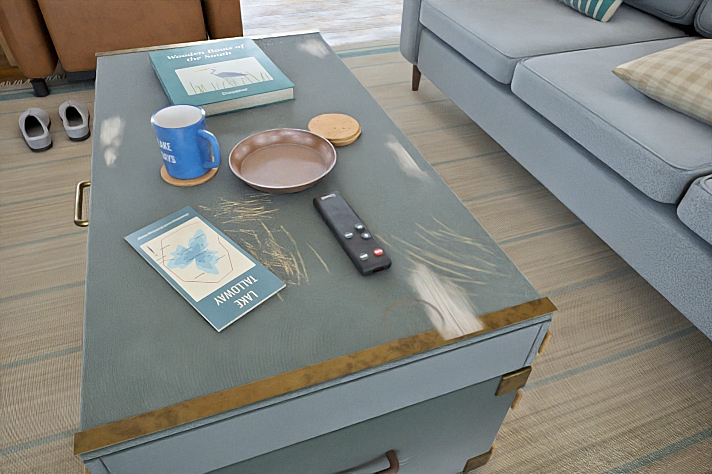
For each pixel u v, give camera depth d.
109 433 0.490
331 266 0.671
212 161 0.844
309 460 0.653
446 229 0.733
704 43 1.123
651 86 1.073
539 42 1.408
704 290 0.975
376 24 2.731
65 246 1.354
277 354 0.565
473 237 0.721
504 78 1.402
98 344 0.569
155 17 1.911
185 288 0.629
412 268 0.672
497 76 1.415
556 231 1.444
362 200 0.781
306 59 1.188
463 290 0.644
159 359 0.556
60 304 1.202
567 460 0.944
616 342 1.153
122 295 0.625
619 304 1.240
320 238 0.713
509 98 1.436
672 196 0.989
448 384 0.648
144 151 0.873
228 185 0.803
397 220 0.746
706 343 1.155
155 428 0.495
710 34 1.419
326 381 0.543
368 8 2.932
